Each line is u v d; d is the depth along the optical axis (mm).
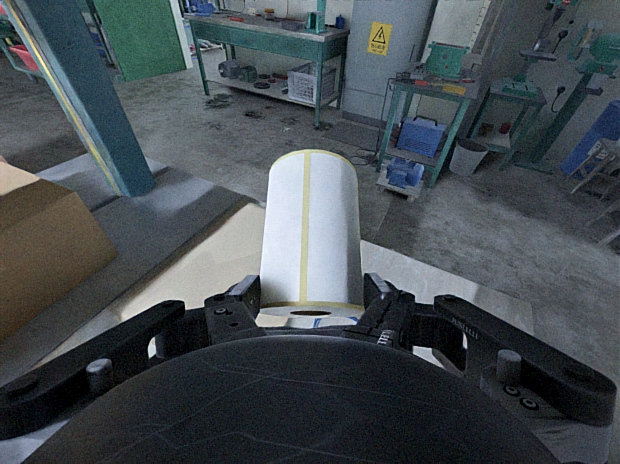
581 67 2158
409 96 2497
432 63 2034
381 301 93
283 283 146
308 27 2500
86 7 3735
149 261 562
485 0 1962
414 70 2017
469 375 88
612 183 2169
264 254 167
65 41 482
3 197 431
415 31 2364
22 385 57
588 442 56
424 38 2477
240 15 3057
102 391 66
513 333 79
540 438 55
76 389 64
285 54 2672
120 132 619
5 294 411
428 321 105
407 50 2473
